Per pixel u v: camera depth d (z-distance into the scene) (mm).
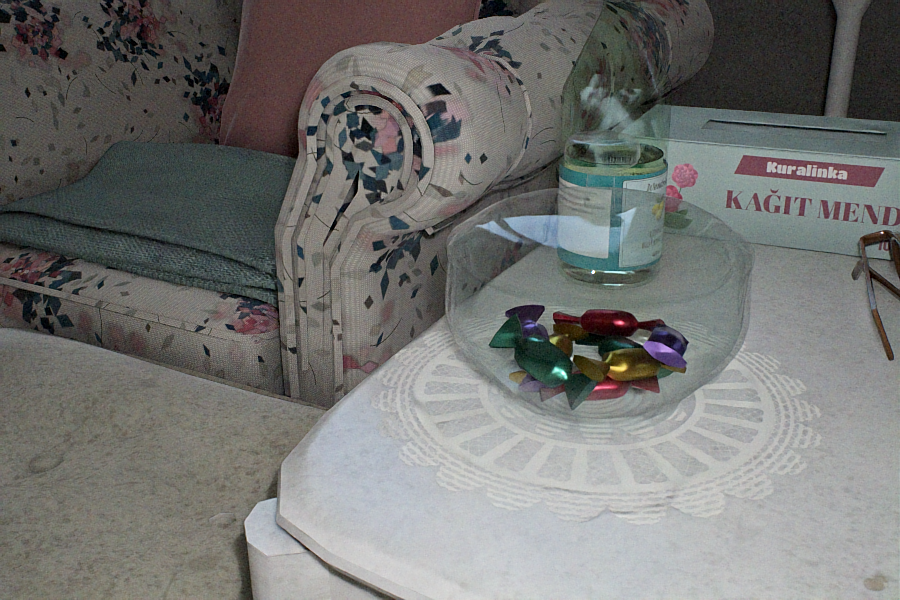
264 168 1012
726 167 667
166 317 808
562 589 345
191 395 721
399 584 357
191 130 1301
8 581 529
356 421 456
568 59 763
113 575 535
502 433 444
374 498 398
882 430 443
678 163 680
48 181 1111
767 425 445
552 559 360
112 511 594
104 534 575
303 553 401
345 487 405
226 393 727
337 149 660
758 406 462
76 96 1135
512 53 718
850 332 541
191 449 654
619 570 354
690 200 686
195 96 1298
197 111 1306
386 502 395
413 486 405
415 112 613
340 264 688
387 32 1102
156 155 1078
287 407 701
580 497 397
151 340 813
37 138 1091
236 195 998
